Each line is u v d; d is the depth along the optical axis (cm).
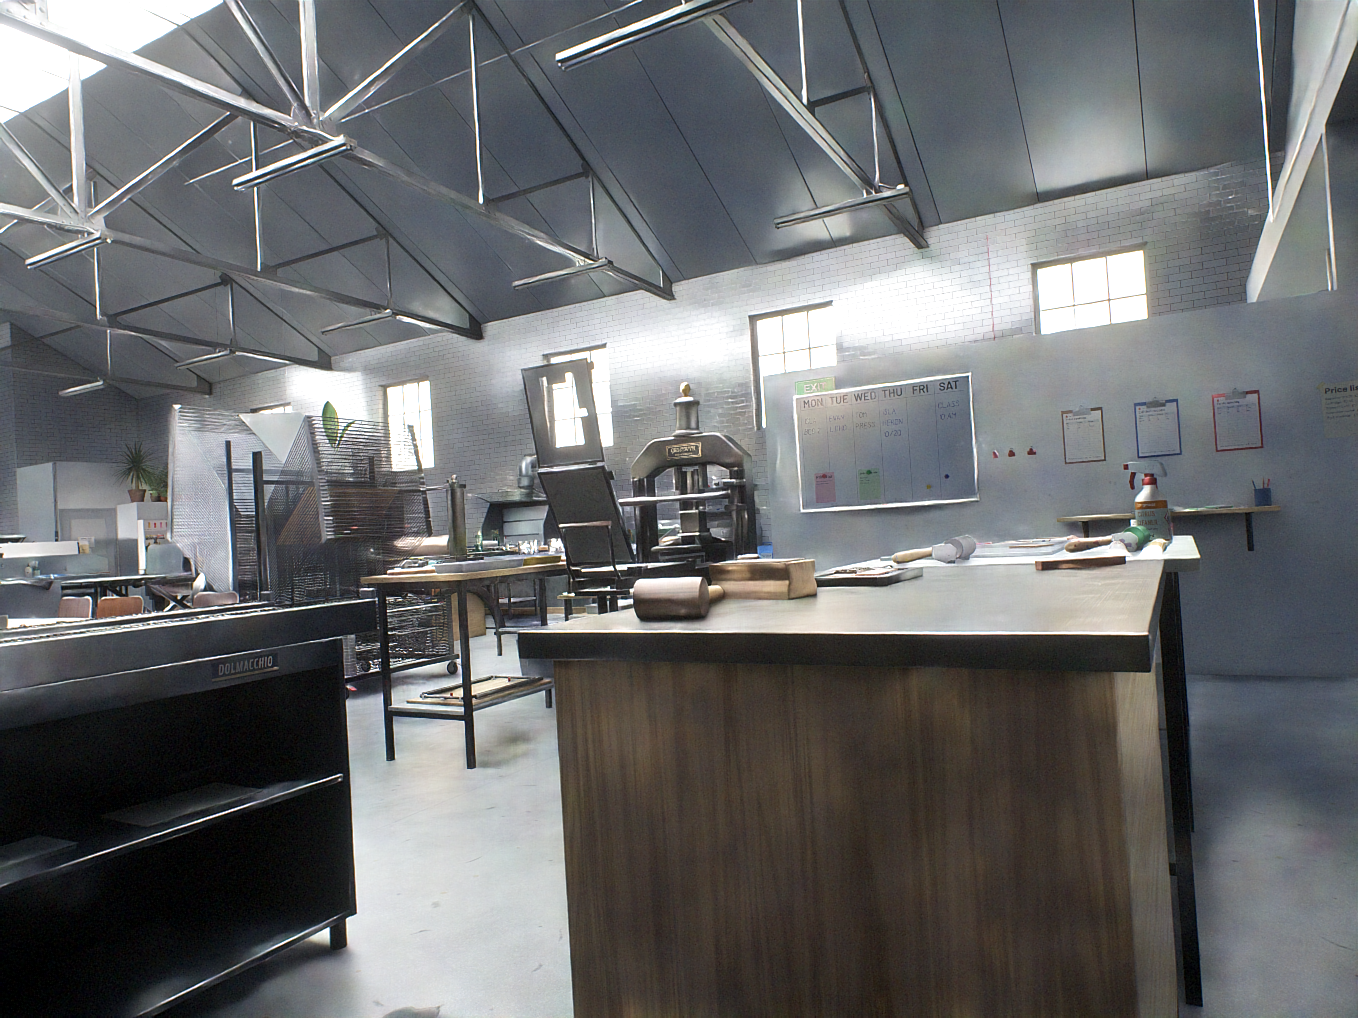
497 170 1229.5
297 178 1315.3
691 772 101.4
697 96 1065.3
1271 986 184.2
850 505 616.7
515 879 267.2
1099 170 1056.2
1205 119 974.5
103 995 192.3
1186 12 877.9
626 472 1417.5
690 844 101.6
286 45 1106.8
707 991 100.7
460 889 262.0
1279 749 354.7
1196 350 515.9
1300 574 493.0
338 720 231.3
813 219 1009.0
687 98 1070.3
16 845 183.7
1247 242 1008.7
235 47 1123.6
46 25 613.0
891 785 90.2
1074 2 888.7
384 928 238.3
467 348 1576.3
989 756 85.5
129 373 1962.9
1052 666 81.1
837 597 131.9
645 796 104.4
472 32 998.8
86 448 1967.1
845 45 973.3
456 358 1589.2
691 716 101.3
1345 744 356.0
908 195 950.5
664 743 103.1
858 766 91.8
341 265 1482.1
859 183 960.0
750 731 97.7
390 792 370.4
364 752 446.3
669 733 102.7
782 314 1301.7
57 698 173.4
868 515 611.8
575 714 109.2
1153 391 526.9
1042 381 556.5
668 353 1377.4
